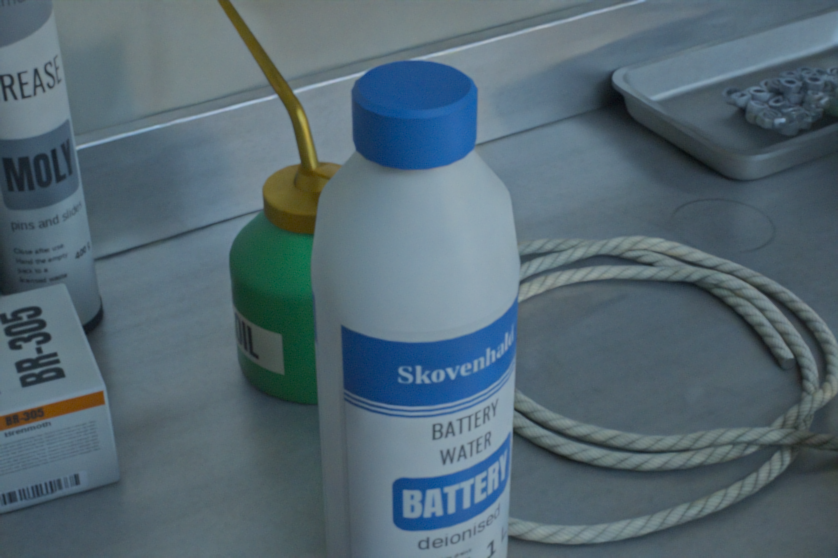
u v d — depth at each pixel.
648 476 0.690
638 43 1.007
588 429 0.706
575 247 0.853
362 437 0.536
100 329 0.790
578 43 0.976
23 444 0.648
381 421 0.527
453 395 0.521
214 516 0.665
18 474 0.656
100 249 0.846
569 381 0.752
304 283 0.695
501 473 0.567
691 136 0.942
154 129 0.826
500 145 0.973
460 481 0.547
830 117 1.007
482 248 0.496
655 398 0.741
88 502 0.673
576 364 0.765
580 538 0.645
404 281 0.491
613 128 0.994
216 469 0.693
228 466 0.695
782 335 0.780
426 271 0.490
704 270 0.814
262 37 0.854
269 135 0.872
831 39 1.102
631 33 0.999
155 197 0.849
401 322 0.499
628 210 0.901
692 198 0.914
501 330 0.521
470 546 0.571
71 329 0.688
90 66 0.801
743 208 0.903
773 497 0.678
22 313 0.699
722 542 0.652
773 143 0.974
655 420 0.726
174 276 0.835
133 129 0.821
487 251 0.498
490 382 0.529
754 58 1.065
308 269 0.696
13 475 0.655
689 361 0.768
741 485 0.672
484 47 0.931
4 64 0.681
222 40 0.840
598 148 0.970
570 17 0.961
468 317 0.503
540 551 0.647
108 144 0.814
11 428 0.641
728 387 0.749
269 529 0.658
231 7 0.721
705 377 0.756
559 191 0.920
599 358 0.770
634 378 0.755
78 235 0.754
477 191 0.497
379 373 0.514
